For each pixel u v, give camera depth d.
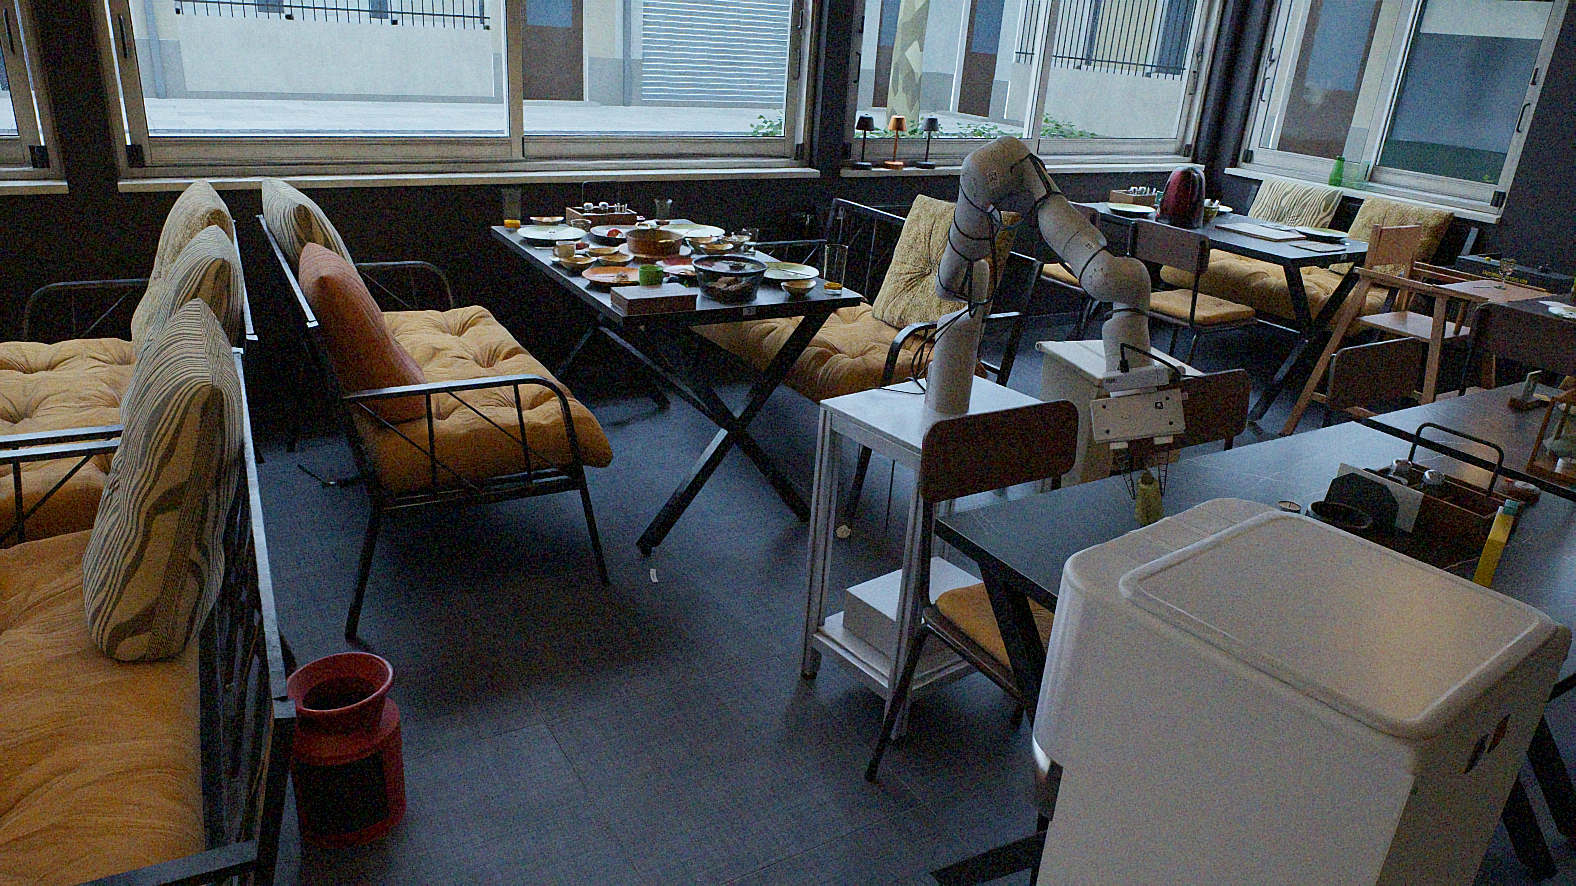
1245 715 0.790
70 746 1.446
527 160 4.066
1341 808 0.744
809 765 2.276
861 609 2.456
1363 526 1.749
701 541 3.197
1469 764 0.787
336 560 2.943
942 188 5.075
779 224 4.668
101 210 3.331
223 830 1.540
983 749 2.366
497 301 4.120
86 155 3.259
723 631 2.743
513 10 3.828
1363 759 0.724
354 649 2.556
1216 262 5.333
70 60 3.154
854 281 4.840
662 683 2.515
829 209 4.616
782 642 2.714
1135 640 0.857
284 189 3.053
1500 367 4.457
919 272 3.675
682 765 2.248
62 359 2.948
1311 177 5.604
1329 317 4.539
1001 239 3.458
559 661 2.569
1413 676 0.779
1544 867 2.074
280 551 2.967
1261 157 5.839
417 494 2.607
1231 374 2.373
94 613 1.633
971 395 2.416
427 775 2.164
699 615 2.807
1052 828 0.970
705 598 2.890
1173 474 1.992
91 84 3.202
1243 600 0.869
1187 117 5.961
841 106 4.617
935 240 3.626
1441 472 1.931
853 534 3.310
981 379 2.531
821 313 3.096
